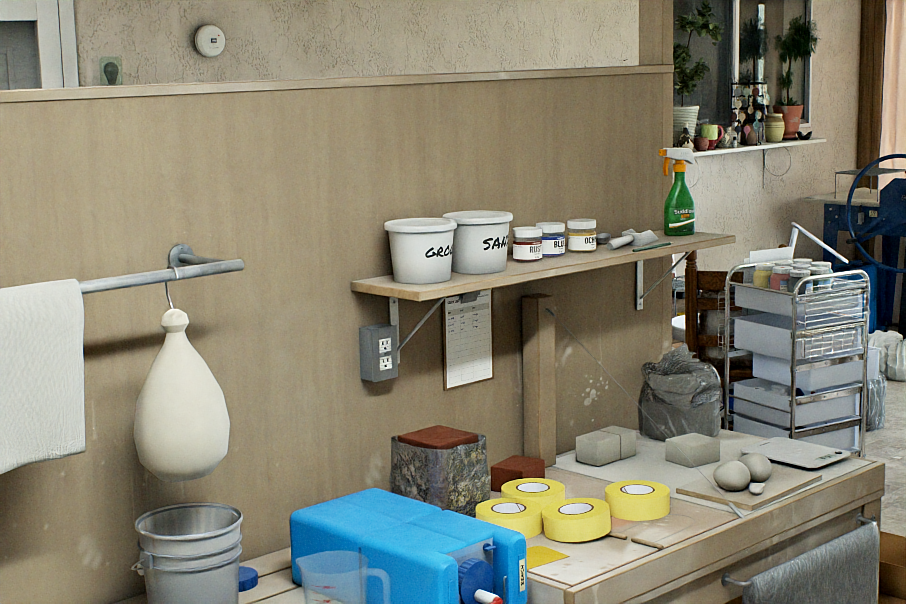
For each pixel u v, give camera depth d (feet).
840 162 29.619
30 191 8.264
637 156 12.081
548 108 11.247
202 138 9.041
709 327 19.705
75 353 7.847
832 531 10.927
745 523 10.007
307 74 19.769
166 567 8.334
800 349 17.507
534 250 10.674
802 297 17.332
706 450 11.317
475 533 8.580
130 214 8.739
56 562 8.647
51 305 7.714
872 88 29.571
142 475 9.005
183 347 8.350
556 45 23.224
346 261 9.978
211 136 9.086
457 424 10.924
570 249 11.152
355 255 10.029
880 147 29.482
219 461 8.485
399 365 10.437
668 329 12.646
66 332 7.785
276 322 9.609
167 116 8.845
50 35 16.968
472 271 10.191
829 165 29.345
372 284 9.866
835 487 10.809
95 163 8.535
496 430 11.236
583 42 23.678
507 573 8.536
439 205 10.540
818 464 11.074
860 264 29.691
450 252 9.895
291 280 9.659
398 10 20.799
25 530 8.479
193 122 8.981
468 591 8.377
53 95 8.284
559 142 11.380
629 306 12.227
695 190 26.257
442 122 10.470
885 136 29.149
